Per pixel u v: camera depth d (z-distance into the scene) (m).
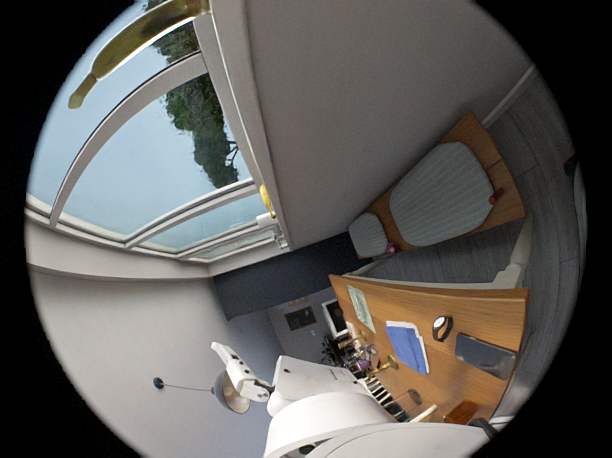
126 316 0.523
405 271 1.396
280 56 0.115
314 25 0.080
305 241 1.650
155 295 0.930
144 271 0.768
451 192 0.360
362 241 1.142
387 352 0.523
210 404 0.711
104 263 0.411
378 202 0.860
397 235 0.775
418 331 0.304
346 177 0.517
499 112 0.190
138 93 0.125
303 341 4.176
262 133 0.212
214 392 0.450
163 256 1.027
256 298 1.860
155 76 0.130
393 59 0.130
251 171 0.597
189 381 0.727
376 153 0.416
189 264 1.441
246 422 0.860
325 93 0.190
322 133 0.281
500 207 0.215
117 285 0.550
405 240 0.682
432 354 0.241
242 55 0.090
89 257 0.299
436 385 0.198
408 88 0.189
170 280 1.164
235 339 1.968
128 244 0.609
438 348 0.223
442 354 0.206
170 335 0.877
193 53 0.138
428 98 0.213
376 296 0.534
